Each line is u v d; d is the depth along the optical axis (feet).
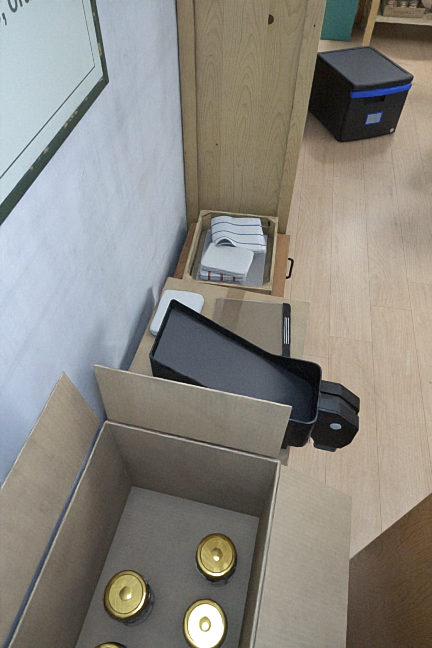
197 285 4.168
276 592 1.836
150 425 2.216
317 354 6.298
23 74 1.704
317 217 8.232
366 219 8.208
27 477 1.742
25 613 1.761
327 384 2.999
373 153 9.630
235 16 3.774
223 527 2.872
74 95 2.122
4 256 1.874
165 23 3.557
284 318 3.899
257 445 2.111
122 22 2.722
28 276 2.085
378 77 9.140
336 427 2.972
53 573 1.965
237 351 3.078
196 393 1.915
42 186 2.090
